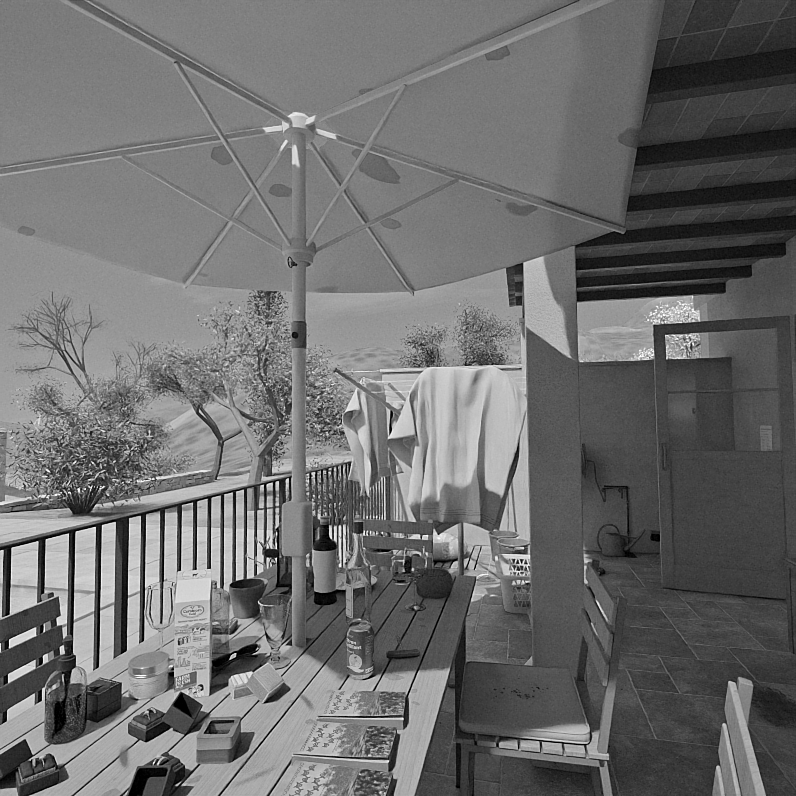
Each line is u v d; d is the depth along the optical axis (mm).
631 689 2551
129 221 1683
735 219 3511
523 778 1924
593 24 823
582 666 1743
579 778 1921
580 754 1368
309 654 1326
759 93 2151
